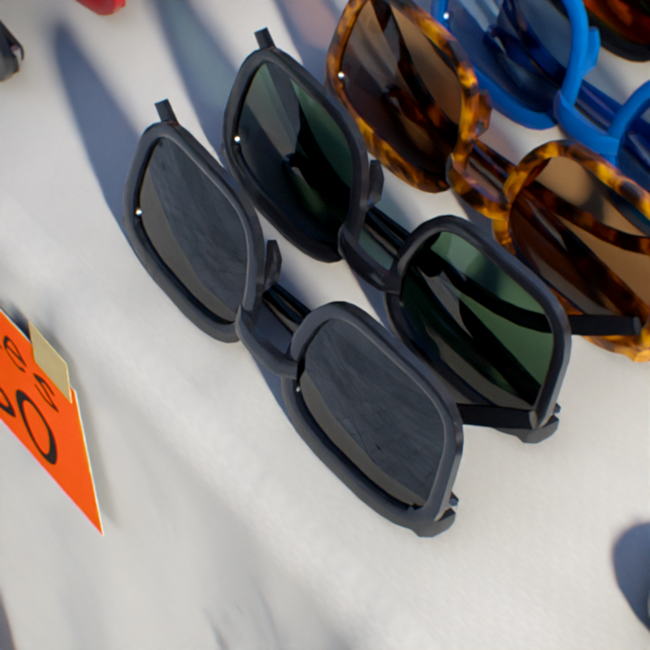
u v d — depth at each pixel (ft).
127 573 2.076
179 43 1.861
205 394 1.621
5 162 1.772
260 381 1.629
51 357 1.748
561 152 1.594
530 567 1.524
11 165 1.770
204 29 1.872
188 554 1.830
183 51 1.855
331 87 1.792
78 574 2.281
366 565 1.525
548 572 1.521
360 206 1.624
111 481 1.894
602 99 1.789
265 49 1.660
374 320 1.479
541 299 1.498
